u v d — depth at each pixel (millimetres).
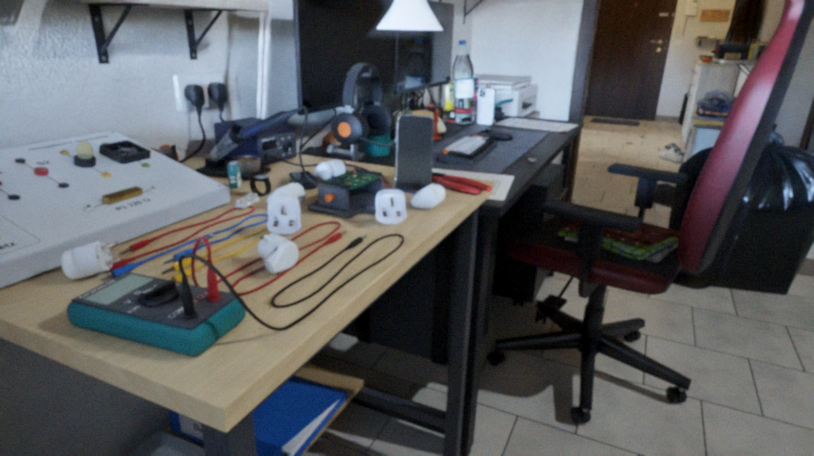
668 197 3777
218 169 1099
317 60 1364
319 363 1820
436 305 1390
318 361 1829
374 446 1460
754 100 1125
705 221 1264
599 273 1444
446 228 870
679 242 1332
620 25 7045
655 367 1653
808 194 2198
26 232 663
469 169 1428
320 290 621
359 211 877
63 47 946
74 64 969
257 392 467
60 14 932
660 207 3576
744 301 2319
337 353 1876
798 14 1117
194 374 468
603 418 1588
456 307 1179
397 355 1873
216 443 488
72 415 1088
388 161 1507
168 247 731
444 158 1492
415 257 764
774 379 1790
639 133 6310
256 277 653
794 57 1147
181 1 958
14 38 873
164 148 1034
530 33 2792
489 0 2829
